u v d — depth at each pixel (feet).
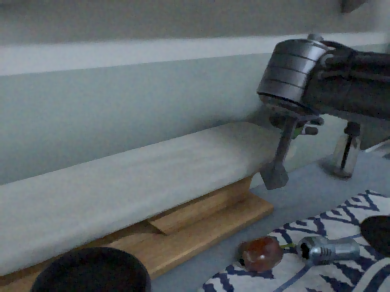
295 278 1.205
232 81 1.637
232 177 1.201
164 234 1.318
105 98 1.243
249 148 1.355
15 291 1.035
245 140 1.429
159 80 1.365
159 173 1.126
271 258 1.170
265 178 1.201
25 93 1.062
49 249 0.815
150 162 1.196
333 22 2.002
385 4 2.323
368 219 1.543
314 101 0.948
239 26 1.536
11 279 1.076
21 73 1.034
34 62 1.047
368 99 0.828
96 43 1.148
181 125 1.529
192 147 1.333
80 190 1.005
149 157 1.231
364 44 2.338
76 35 1.097
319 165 2.058
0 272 0.766
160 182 1.073
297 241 1.391
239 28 1.541
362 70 0.857
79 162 1.269
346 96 0.871
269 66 1.092
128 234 1.306
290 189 1.777
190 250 1.247
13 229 0.828
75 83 1.152
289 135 1.235
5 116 1.049
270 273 1.220
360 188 1.827
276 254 1.186
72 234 0.849
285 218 1.537
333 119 2.446
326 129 2.433
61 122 1.170
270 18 1.647
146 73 1.315
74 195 0.979
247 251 1.188
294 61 1.017
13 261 0.771
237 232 1.427
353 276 1.230
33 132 1.121
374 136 2.807
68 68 1.119
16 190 0.986
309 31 1.885
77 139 1.231
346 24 2.100
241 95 1.715
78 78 1.152
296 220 1.528
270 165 1.195
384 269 1.271
